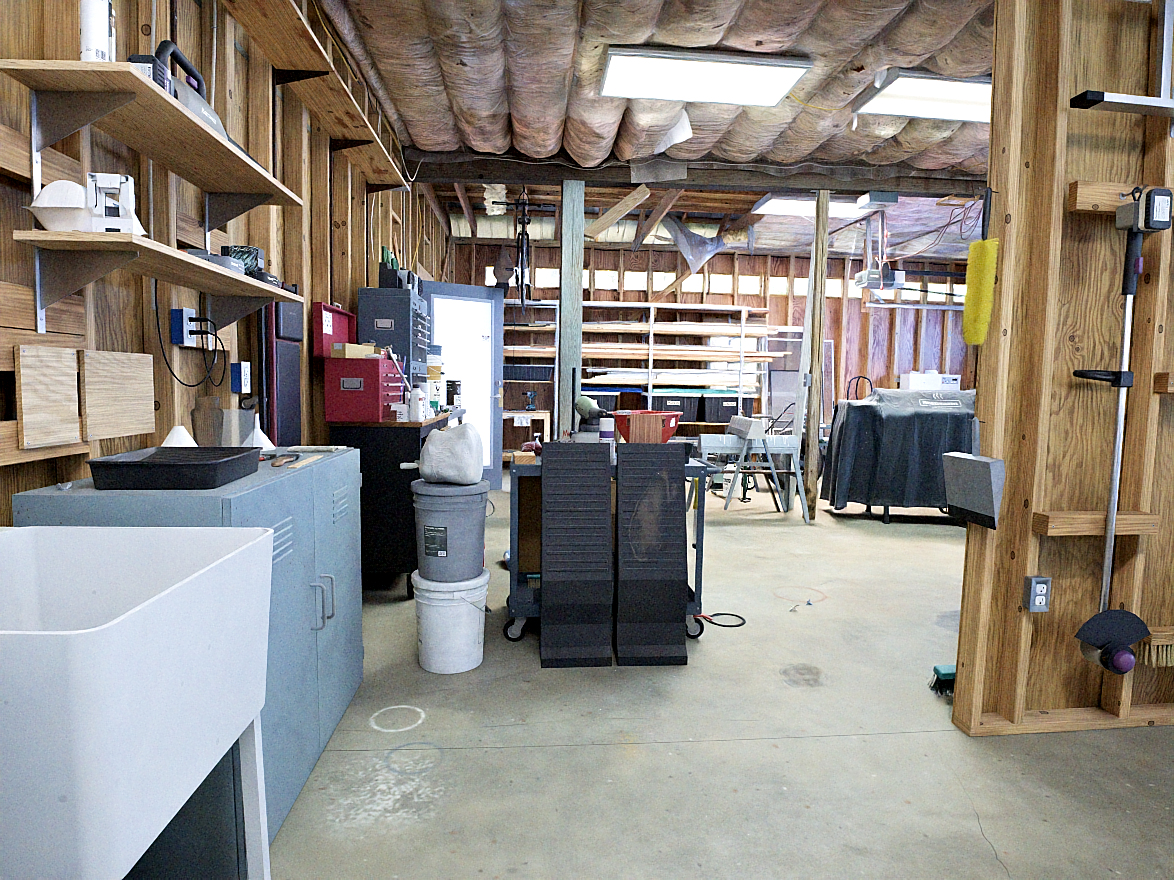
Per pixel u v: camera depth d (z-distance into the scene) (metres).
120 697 0.784
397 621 3.194
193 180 2.053
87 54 1.313
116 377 1.701
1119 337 2.213
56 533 1.241
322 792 1.841
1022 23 2.000
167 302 1.990
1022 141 2.124
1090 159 2.150
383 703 2.372
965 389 9.928
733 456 7.687
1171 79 2.061
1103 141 2.149
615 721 2.280
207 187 2.129
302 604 1.842
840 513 6.186
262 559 1.211
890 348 9.768
